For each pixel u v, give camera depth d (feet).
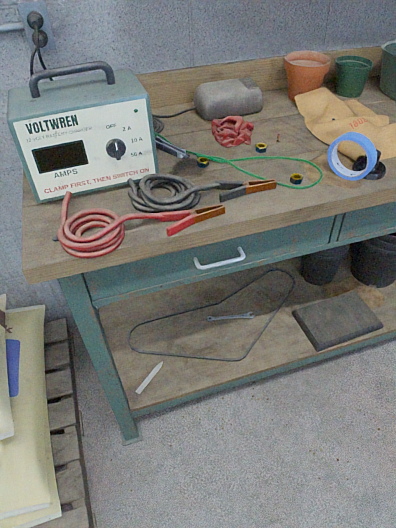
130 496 4.019
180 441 4.411
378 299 4.901
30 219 2.577
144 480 4.129
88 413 4.650
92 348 3.136
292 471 4.164
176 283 2.948
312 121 3.386
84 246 2.242
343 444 4.345
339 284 5.082
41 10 2.866
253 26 3.570
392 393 4.745
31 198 2.738
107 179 2.675
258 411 4.634
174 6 3.267
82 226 2.449
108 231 2.303
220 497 4.003
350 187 2.740
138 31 3.318
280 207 2.619
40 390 3.911
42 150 2.403
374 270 4.815
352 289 5.020
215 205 2.548
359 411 4.604
